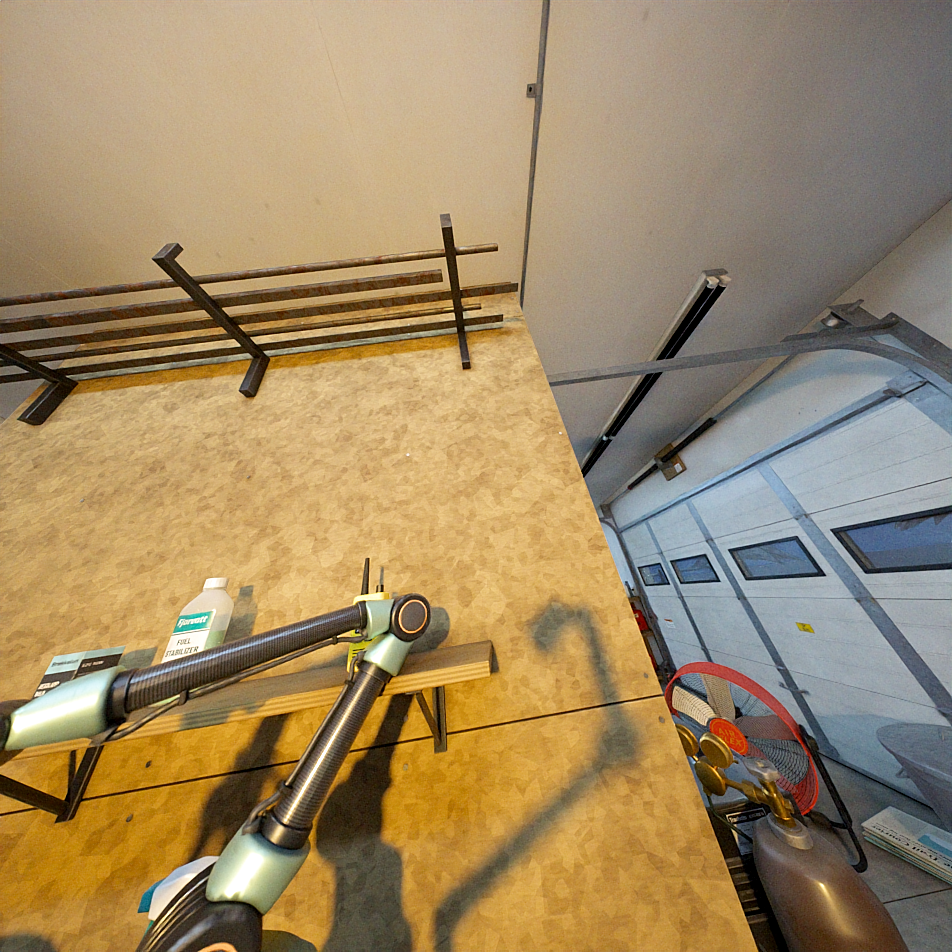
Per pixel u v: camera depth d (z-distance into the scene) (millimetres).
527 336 875
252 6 522
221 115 626
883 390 1223
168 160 673
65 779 395
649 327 1353
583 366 1532
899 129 820
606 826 353
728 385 1913
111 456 694
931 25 658
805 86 716
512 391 754
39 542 583
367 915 325
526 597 492
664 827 350
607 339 1383
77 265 825
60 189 689
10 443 730
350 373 818
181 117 621
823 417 1449
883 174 918
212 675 217
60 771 400
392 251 911
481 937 314
